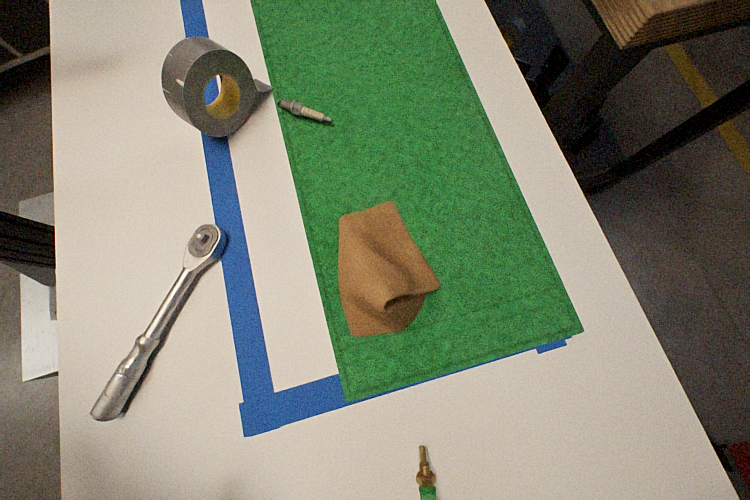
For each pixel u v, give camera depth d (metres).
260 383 0.339
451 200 0.383
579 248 0.367
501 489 0.307
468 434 0.321
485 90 0.427
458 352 0.337
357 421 0.327
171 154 0.415
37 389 1.040
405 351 0.339
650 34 0.320
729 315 1.036
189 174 0.407
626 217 1.133
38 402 1.029
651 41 0.332
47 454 0.988
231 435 0.327
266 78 0.442
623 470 0.308
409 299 0.325
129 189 0.404
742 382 0.984
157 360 0.348
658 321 1.038
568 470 0.310
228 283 0.368
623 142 1.210
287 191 0.397
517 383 0.331
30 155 1.273
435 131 0.408
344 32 0.455
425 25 0.453
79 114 0.436
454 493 0.308
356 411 0.329
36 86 1.362
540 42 1.135
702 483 0.304
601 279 0.357
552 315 0.344
